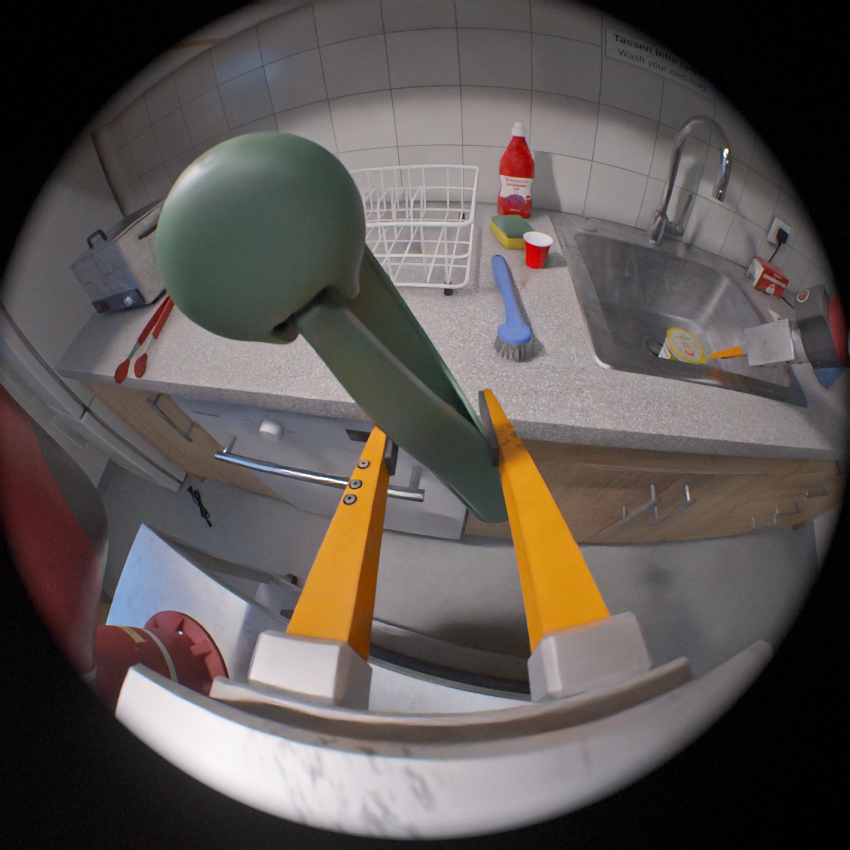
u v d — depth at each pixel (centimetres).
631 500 57.9
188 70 34.7
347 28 33.2
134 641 21.5
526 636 88.4
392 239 58.9
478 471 12.9
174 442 84.5
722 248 54.8
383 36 35.3
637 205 56.9
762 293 48.3
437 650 72.4
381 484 8.3
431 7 28.1
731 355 33.7
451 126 53.3
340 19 30.8
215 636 33.8
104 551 16.2
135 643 21.4
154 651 23.2
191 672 26.3
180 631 32.3
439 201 70.3
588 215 63.8
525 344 36.5
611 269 63.2
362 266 9.6
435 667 65.1
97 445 101.7
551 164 55.9
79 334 61.0
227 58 35.1
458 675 61.1
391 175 65.8
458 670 67.0
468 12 28.3
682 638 73.5
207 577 39.4
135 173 59.6
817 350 16.1
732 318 51.2
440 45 36.6
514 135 47.6
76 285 60.5
